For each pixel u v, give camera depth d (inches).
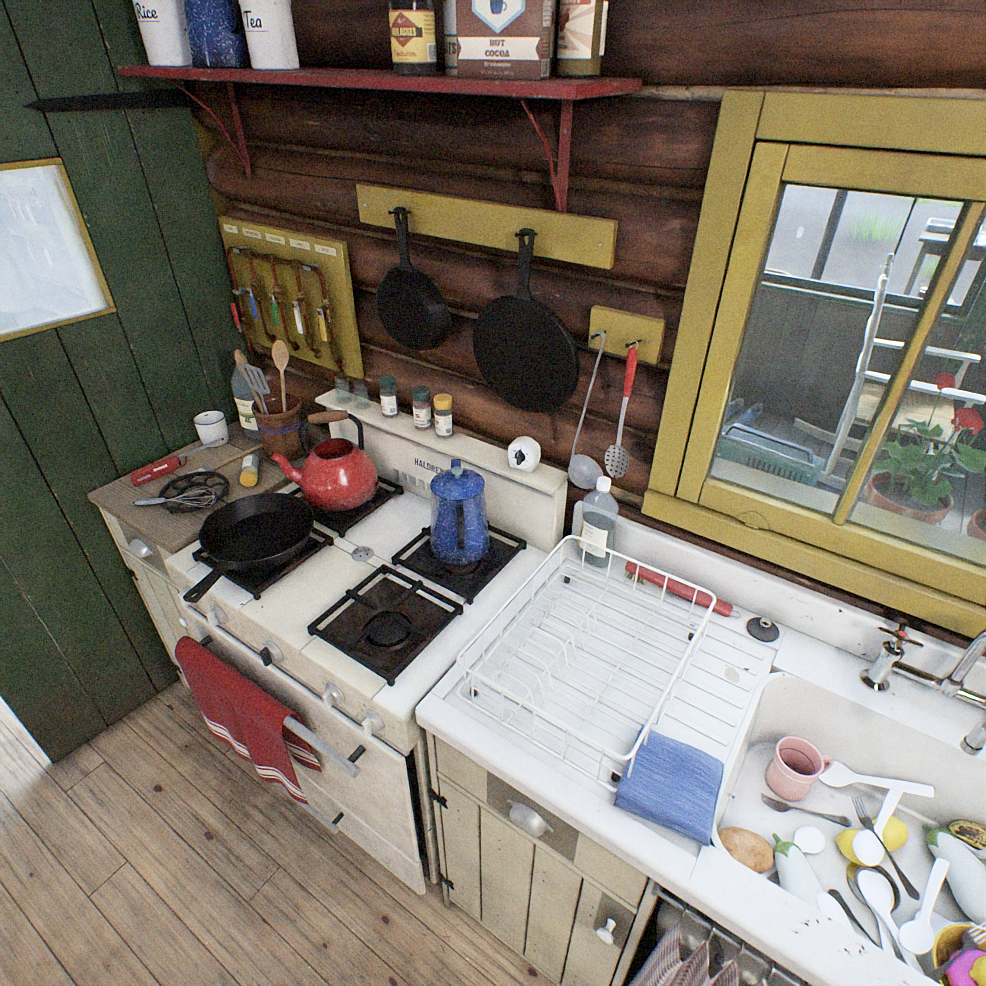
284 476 67.82
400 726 45.55
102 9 53.60
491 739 42.12
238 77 46.60
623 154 41.31
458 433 60.89
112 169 58.64
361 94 51.63
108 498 64.45
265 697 53.82
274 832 71.72
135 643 80.50
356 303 64.28
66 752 78.74
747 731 43.81
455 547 54.41
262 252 66.08
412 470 65.02
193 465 69.50
